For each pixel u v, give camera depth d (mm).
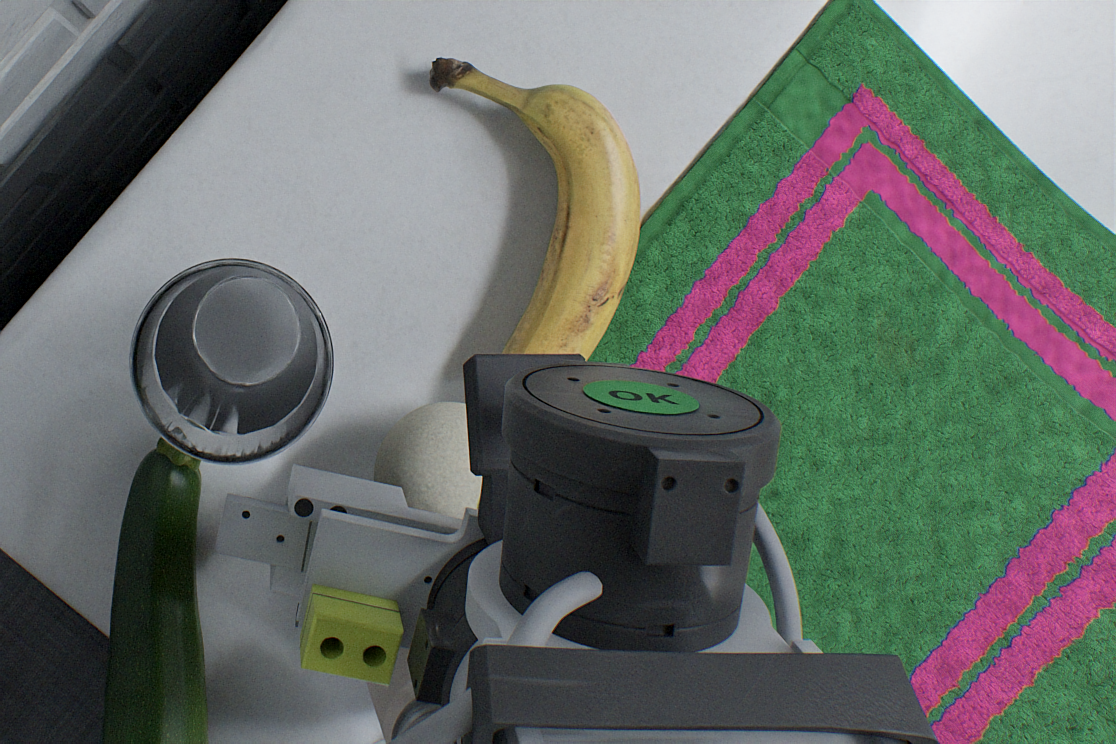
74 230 1019
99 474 470
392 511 336
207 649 467
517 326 450
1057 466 461
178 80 909
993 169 467
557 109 445
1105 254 464
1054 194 466
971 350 464
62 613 466
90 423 471
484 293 471
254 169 474
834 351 464
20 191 724
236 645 466
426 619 290
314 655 305
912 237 466
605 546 201
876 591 460
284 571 345
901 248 466
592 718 161
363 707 465
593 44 475
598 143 441
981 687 458
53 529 469
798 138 468
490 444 291
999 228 465
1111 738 457
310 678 466
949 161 467
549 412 209
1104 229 465
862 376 464
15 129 609
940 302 465
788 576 233
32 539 469
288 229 473
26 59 536
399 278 472
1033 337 463
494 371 298
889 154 467
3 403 471
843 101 468
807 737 169
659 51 474
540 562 212
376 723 464
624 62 474
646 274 467
